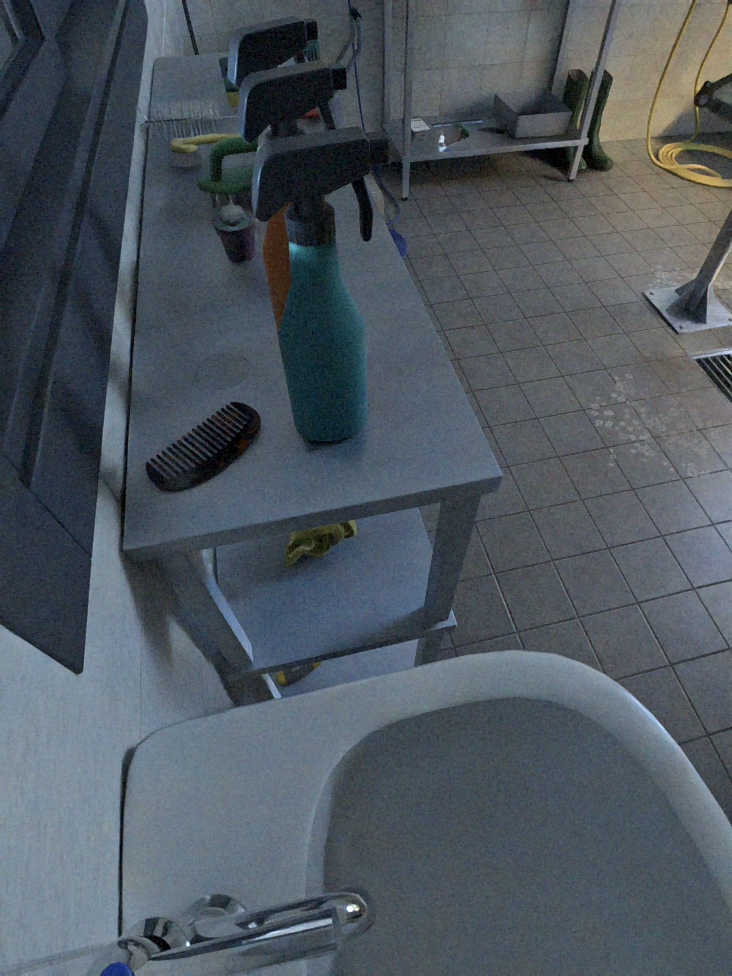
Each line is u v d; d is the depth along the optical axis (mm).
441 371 565
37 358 375
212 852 337
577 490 1524
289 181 326
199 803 353
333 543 822
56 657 308
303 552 788
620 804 405
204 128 911
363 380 469
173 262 691
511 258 2209
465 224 2369
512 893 432
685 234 2320
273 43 472
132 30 953
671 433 1645
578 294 2062
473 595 1341
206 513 464
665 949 379
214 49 2196
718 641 1263
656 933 387
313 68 394
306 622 782
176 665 543
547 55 2486
